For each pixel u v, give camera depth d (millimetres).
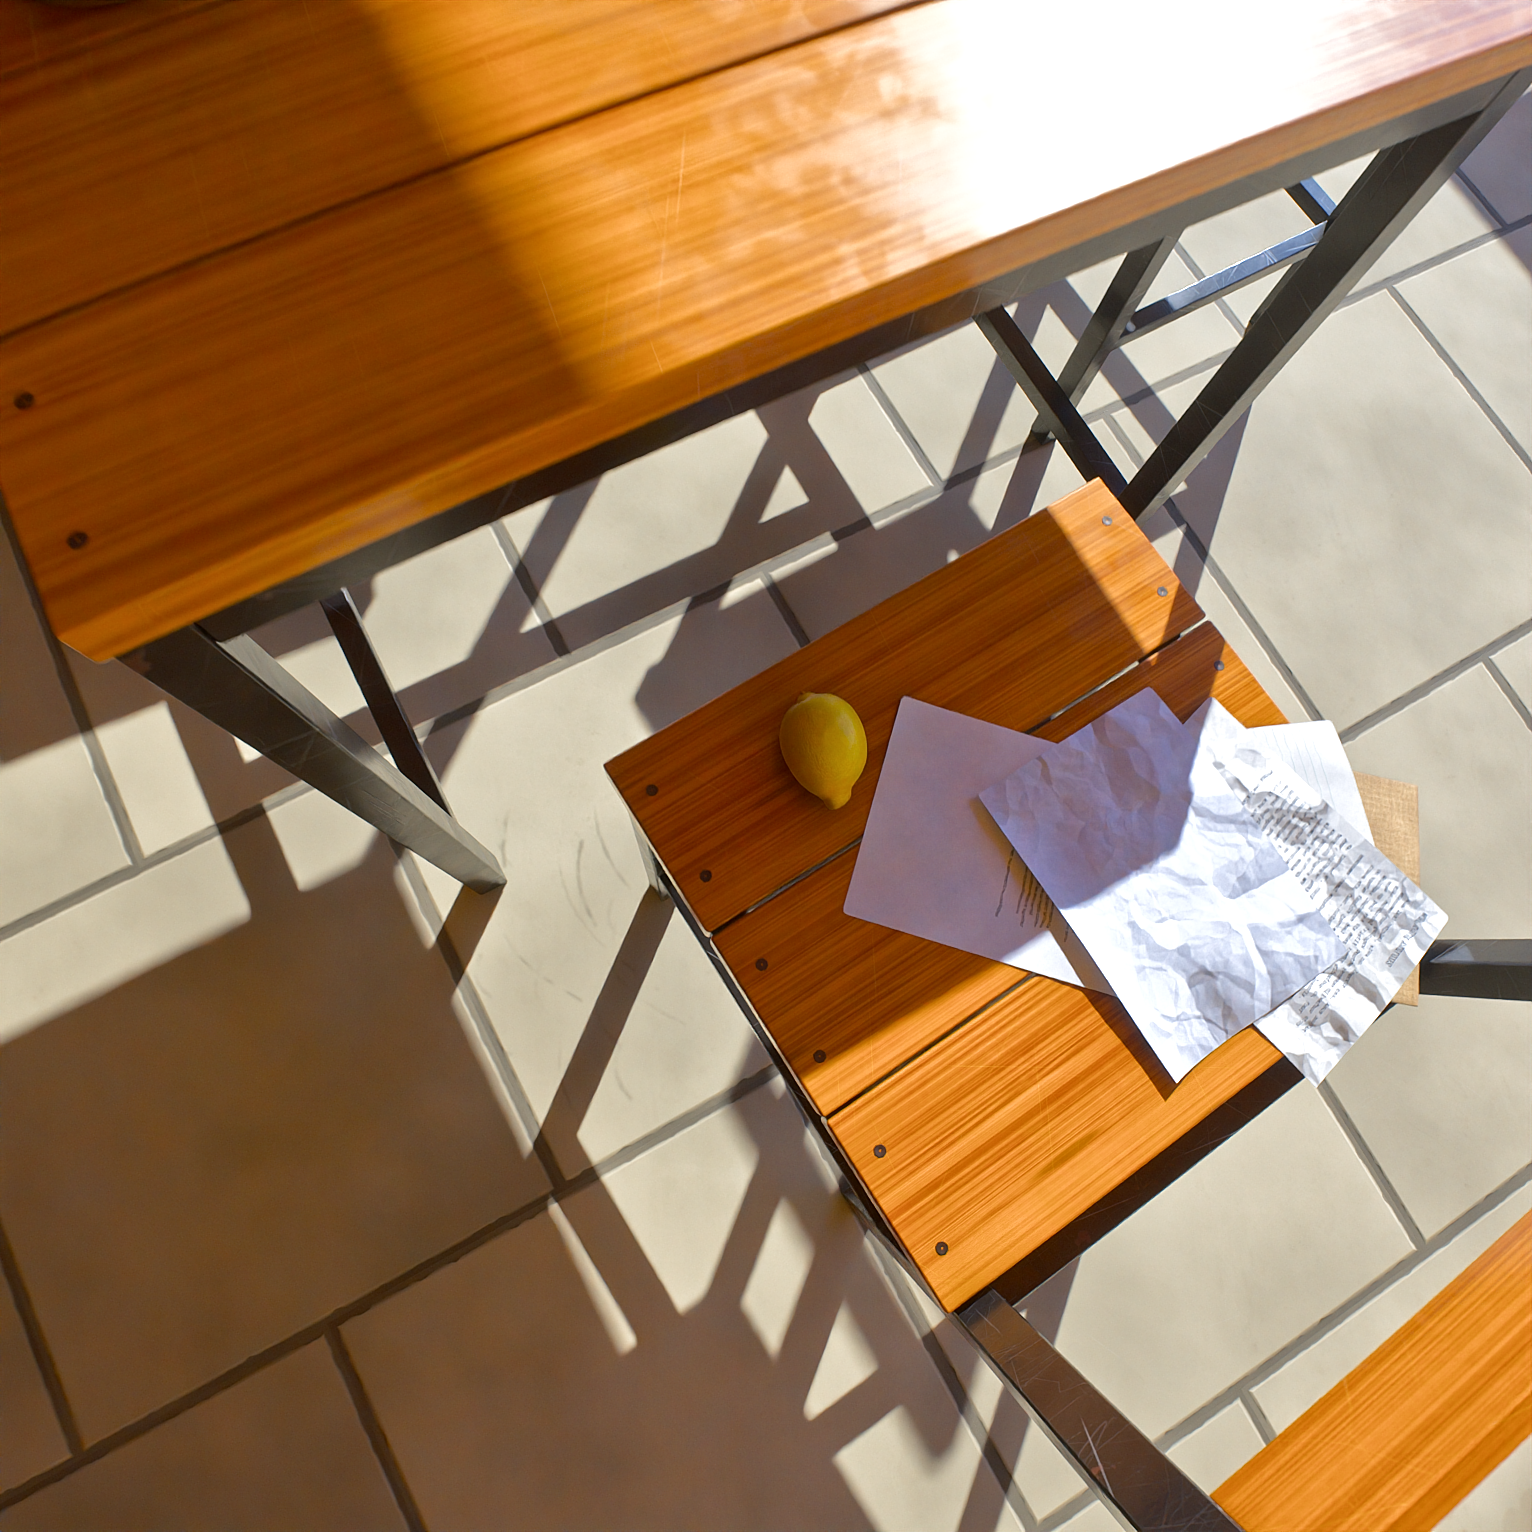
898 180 414
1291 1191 1010
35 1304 902
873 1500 910
